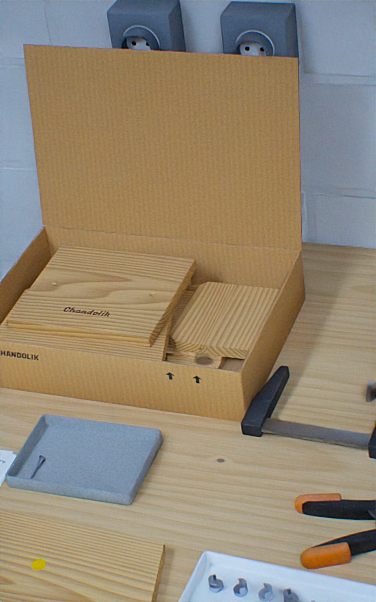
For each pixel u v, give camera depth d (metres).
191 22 1.771
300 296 1.769
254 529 1.471
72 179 1.826
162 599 1.407
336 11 1.694
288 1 1.708
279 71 1.657
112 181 1.805
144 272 1.774
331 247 1.884
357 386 1.641
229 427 1.609
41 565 1.445
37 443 1.622
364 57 1.717
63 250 1.838
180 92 1.715
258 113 1.690
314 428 1.570
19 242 2.094
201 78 1.697
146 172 1.781
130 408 1.658
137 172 1.786
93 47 1.844
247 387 1.596
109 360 1.627
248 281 1.806
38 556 1.456
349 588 1.378
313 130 1.803
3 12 1.860
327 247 1.885
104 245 1.855
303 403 1.628
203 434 1.604
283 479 1.528
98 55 1.734
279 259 1.768
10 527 1.496
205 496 1.521
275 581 1.405
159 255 1.801
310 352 1.704
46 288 1.771
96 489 1.524
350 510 1.455
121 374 1.634
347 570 1.409
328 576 1.382
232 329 1.704
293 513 1.484
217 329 1.707
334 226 1.881
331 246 1.886
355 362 1.678
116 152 1.784
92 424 1.621
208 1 1.745
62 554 1.454
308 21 1.714
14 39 1.880
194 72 1.697
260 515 1.487
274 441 1.580
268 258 1.773
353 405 1.614
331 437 1.555
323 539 1.448
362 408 1.608
